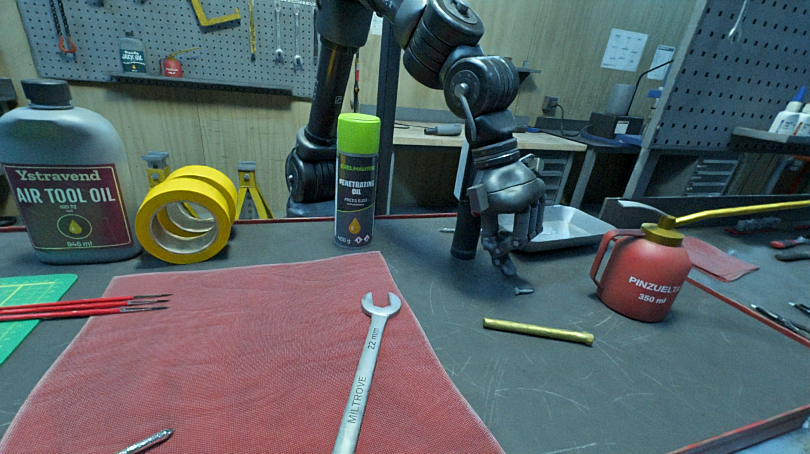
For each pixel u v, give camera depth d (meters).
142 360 0.333
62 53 1.925
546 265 0.592
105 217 0.449
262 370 0.336
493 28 2.612
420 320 0.429
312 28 2.230
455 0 0.429
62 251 0.450
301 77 2.330
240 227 0.610
